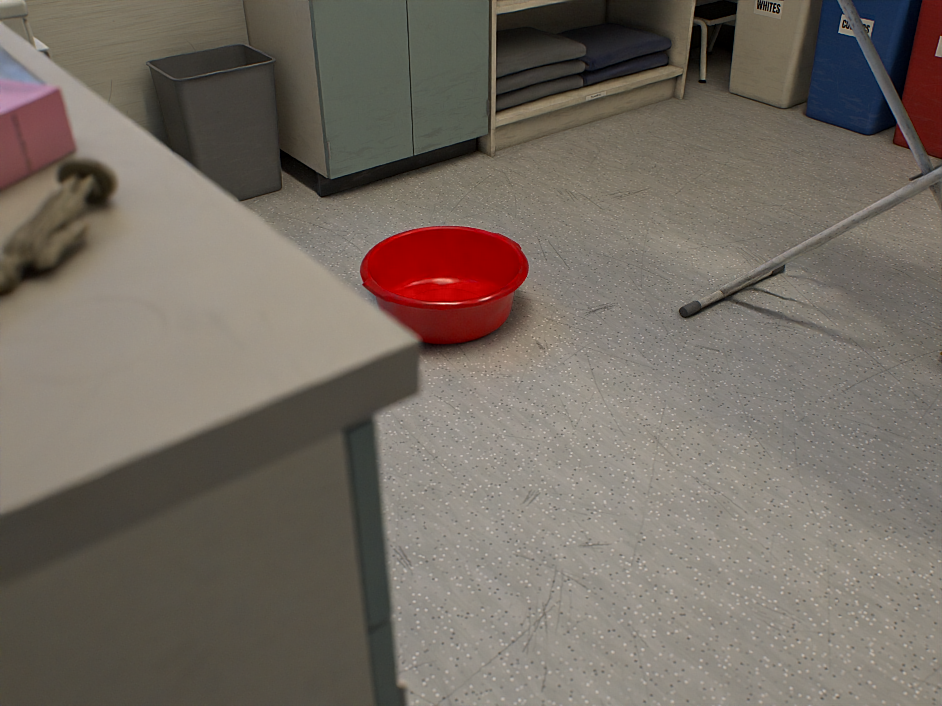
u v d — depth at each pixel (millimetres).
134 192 563
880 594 1430
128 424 370
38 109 580
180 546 388
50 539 345
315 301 451
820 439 1749
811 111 3236
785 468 1680
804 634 1366
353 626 493
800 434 1762
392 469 1683
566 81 3111
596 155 2969
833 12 3020
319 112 2512
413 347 422
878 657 1331
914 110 2929
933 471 1671
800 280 2269
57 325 433
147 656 406
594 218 2573
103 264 484
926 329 2076
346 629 490
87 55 2455
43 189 567
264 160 2657
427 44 2606
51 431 366
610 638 1362
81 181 542
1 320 437
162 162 603
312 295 456
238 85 2488
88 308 446
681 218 2570
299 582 448
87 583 366
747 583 1450
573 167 2885
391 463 1697
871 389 1884
